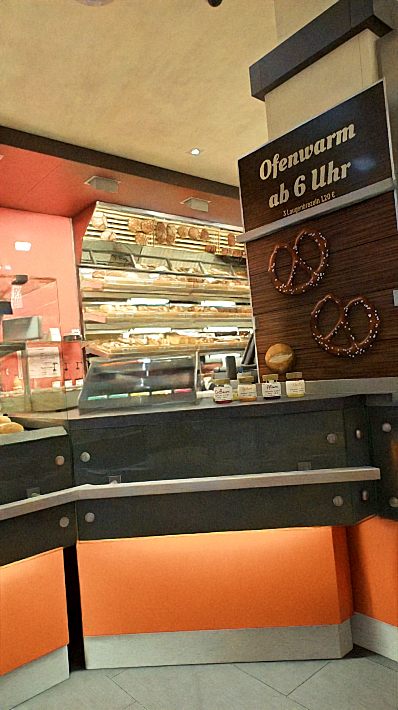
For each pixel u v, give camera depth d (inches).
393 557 64.30
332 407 61.80
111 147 155.95
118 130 145.68
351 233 65.51
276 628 67.58
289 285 73.88
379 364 63.65
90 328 203.85
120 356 194.47
